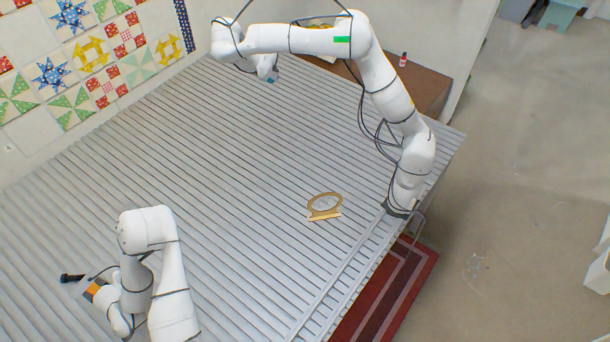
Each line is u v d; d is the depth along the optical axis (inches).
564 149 102.96
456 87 94.14
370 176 58.03
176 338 28.10
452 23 84.54
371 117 66.15
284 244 51.34
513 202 93.02
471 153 102.68
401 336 74.71
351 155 60.62
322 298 46.20
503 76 121.85
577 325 75.39
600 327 75.08
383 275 82.13
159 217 30.53
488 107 113.35
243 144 62.66
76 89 64.71
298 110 67.09
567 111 111.75
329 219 53.58
